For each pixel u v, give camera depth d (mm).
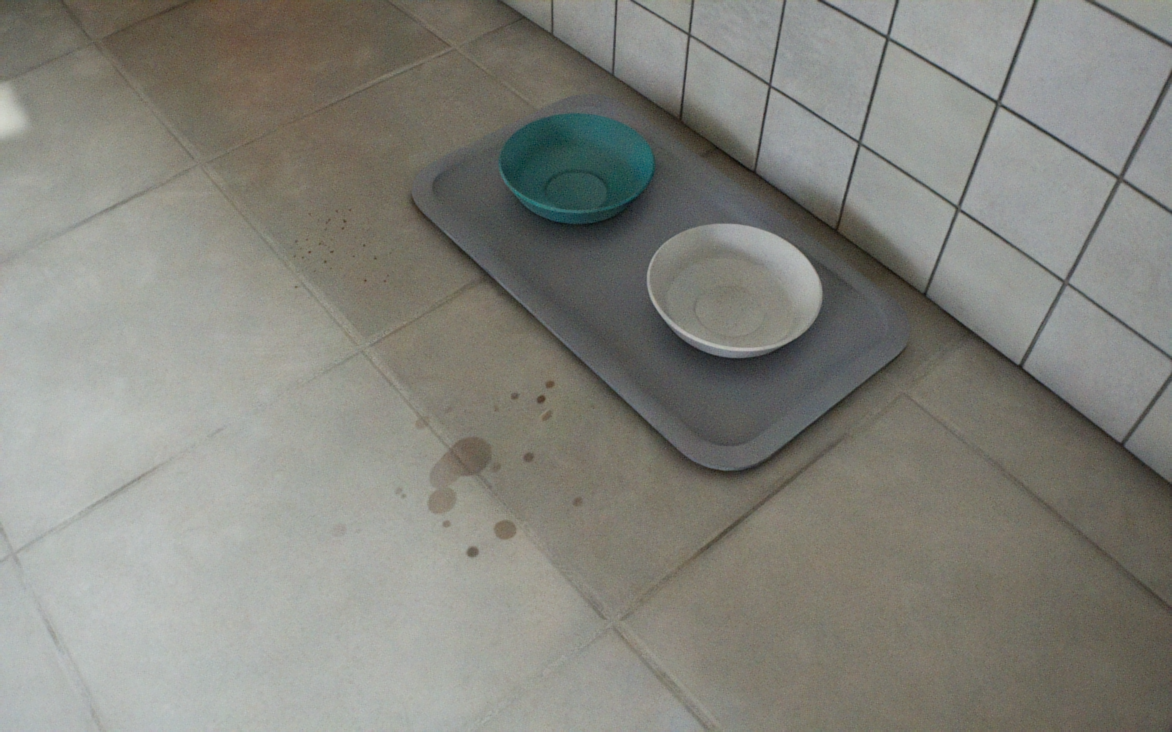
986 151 686
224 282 814
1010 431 729
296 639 620
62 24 1075
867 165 788
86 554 653
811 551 665
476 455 710
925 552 665
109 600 632
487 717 591
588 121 885
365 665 610
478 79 996
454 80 994
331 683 602
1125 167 605
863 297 798
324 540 665
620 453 713
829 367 760
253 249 839
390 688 601
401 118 954
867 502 689
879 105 745
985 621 632
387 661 612
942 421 734
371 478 696
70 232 852
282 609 632
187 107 968
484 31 1053
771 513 683
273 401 737
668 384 748
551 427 726
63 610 626
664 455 712
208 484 690
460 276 820
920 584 650
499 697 599
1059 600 641
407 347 772
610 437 722
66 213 868
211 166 909
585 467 705
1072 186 643
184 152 922
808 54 774
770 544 668
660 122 954
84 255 834
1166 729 583
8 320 786
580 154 892
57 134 943
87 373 752
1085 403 729
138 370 754
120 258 832
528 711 594
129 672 601
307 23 1064
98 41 1049
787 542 669
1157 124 569
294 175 900
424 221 862
